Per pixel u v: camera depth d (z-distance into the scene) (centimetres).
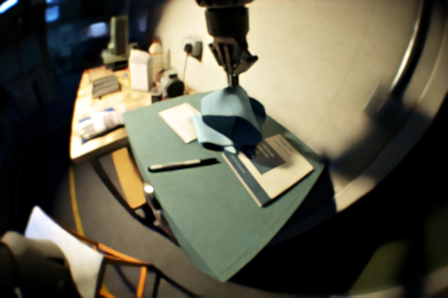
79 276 18.3
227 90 32.1
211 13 17.2
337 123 36.8
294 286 80.0
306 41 34.1
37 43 67.2
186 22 69.2
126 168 108.6
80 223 75.8
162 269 77.4
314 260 98.1
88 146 42.0
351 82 29.6
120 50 78.6
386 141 26.2
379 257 65.6
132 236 88.1
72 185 94.2
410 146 19.6
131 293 55.4
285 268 92.5
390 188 193.9
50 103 154.6
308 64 36.9
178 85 66.4
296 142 46.4
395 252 50.4
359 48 24.0
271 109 53.1
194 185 28.6
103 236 78.4
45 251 13.0
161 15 87.3
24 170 67.5
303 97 42.4
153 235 94.4
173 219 22.8
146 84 71.7
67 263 18.5
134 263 50.1
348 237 116.4
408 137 19.7
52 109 149.7
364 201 158.8
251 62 22.8
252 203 28.3
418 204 95.5
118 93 70.0
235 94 32.9
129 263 45.0
